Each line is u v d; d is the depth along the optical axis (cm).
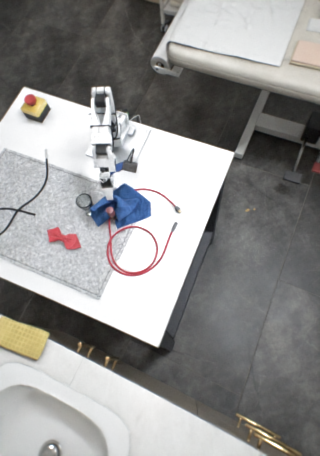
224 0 160.5
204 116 228.2
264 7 157.8
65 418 102.3
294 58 144.3
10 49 264.3
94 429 100.3
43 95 132.8
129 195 112.6
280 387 167.6
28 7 278.9
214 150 117.9
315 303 180.0
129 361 177.1
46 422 102.6
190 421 88.1
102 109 103.8
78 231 110.6
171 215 110.4
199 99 233.5
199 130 224.6
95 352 147.8
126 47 255.8
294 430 161.1
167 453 86.1
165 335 115.9
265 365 171.4
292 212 198.9
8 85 251.6
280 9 155.8
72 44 261.3
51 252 108.8
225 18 157.6
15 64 258.5
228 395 168.1
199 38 154.4
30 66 256.6
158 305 100.4
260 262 189.9
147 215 110.5
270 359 172.2
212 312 182.3
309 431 160.6
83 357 95.7
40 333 97.3
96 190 115.6
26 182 118.9
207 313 182.3
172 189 113.8
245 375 170.5
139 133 121.6
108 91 96.5
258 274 187.6
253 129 214.2
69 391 92.3
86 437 100.1
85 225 111.2
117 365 138.9
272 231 195.7
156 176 116.1
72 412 102.3
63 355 96.3
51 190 117.0
